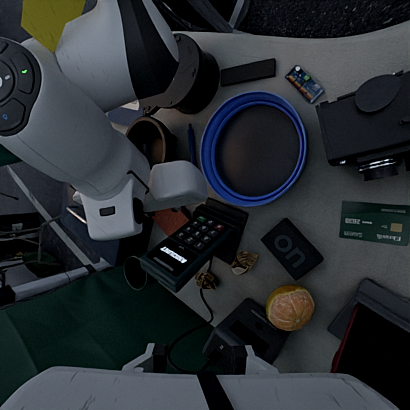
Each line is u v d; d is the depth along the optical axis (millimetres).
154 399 118
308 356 394
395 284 315
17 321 534
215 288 468
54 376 131
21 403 119
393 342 281
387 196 311
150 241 589
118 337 582
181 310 728
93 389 122
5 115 174
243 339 344
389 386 247
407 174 297
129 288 761
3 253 2662
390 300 311
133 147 293
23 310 568
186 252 368
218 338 344
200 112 469
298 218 385
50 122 184
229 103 407
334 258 359
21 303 588
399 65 296
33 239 2748
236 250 447
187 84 396
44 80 175
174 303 749
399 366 263
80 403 115
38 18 213
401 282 312
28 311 569
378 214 318
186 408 113
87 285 729
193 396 121
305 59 350
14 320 535
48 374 132
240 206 440
